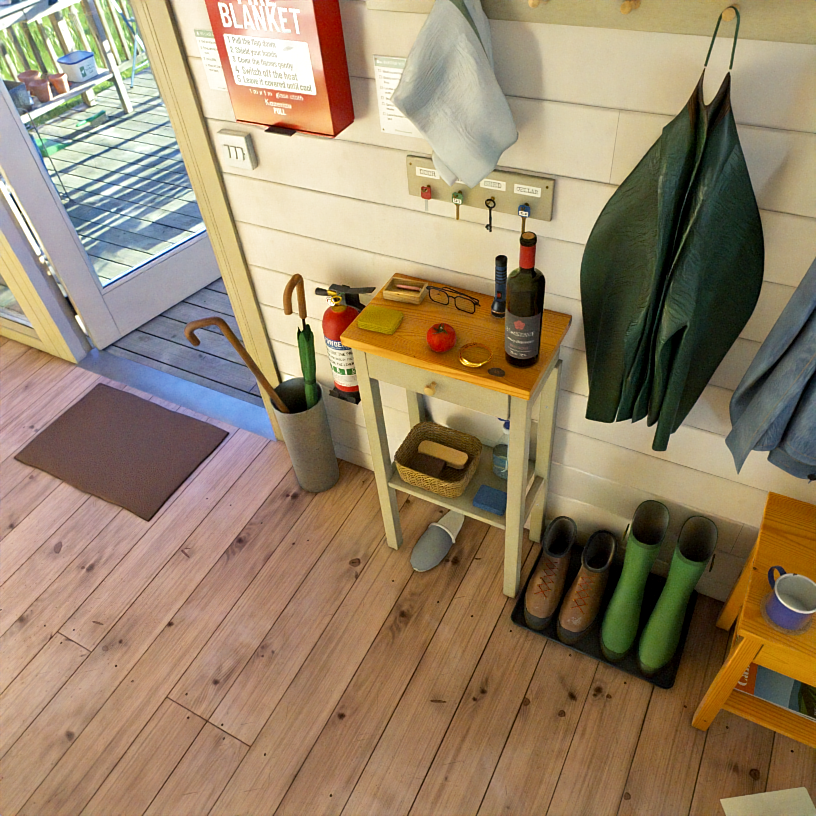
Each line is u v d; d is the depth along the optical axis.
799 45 1.021
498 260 1.463
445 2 1.129
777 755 1.711
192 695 1.940
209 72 1.581
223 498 2.420
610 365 1.516
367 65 1.382
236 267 2.002
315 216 1.734
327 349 1.894
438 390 1.560
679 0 1.039
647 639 1.863
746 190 1.159
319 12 1.276
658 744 1.752
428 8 1.227
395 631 2.022
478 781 1.727
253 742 1.839
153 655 2.033
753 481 1.637
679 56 1.106
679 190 1.160
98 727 1.899
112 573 2.242
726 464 1.641
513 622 1.991
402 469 1.889
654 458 1.743
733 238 1.230
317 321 2.019
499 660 1.937
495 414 1.522
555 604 1.965
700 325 1.390
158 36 1.563
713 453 1.637
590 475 1.903
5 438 2.719
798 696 1.653
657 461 1.743
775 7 0.989
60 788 1.797
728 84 1.051
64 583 2.231
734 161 1.113
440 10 1.134
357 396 1.985
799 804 1.634
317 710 1.882
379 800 1.716
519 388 1.409
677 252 1.203
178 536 2.322
